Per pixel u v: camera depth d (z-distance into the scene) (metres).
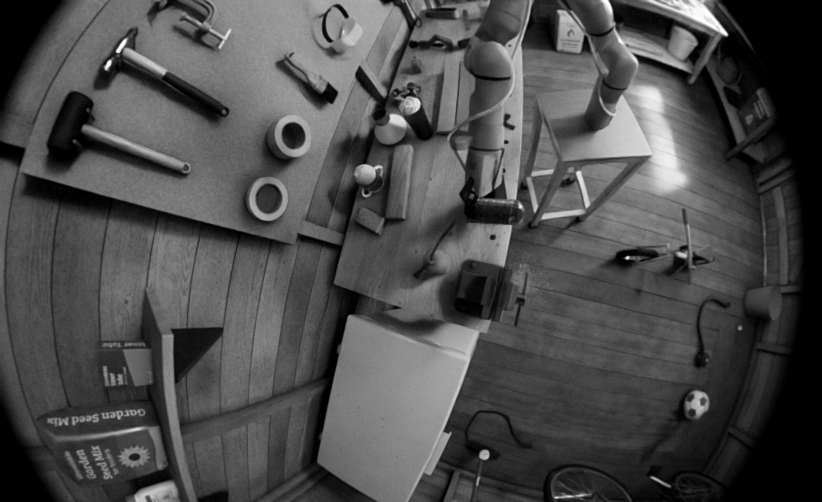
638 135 0.475
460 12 0.875
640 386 0.875
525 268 1.404
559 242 1.319
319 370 1.043
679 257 0.712
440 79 0.864
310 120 0.633
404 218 0.828
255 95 0.452
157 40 0.195
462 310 0.695
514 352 1.350
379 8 0.700
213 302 0.542
